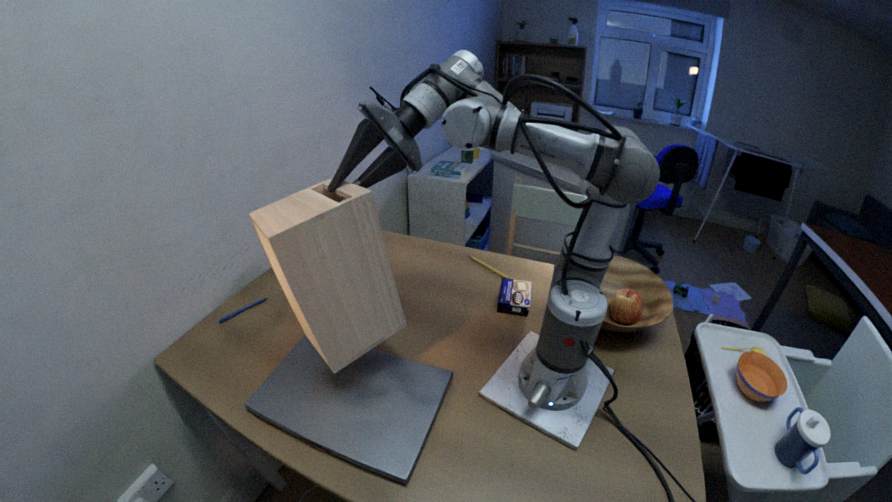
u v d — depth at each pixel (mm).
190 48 539
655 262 2083
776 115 2159
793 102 2018
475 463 447
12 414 259
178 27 496
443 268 913
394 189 1563
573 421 489
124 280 511
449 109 393
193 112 595
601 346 649
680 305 1799
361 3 1015
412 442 458
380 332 539
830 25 1476
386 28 1196
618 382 564
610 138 349
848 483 256
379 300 517
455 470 437
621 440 458
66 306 393
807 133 2059
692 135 2633
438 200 1601
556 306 452
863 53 1371
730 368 539
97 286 455
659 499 359
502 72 2912
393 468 419
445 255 971
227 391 535
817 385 516
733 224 2786
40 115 299
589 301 451
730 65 2182
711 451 986
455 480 423
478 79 489
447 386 555
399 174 1580
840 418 395
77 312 415
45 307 352
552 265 923
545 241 1658
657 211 3085
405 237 1065
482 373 604
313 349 619
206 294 719
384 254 496
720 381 516
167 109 535
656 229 2728
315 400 516
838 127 1848
